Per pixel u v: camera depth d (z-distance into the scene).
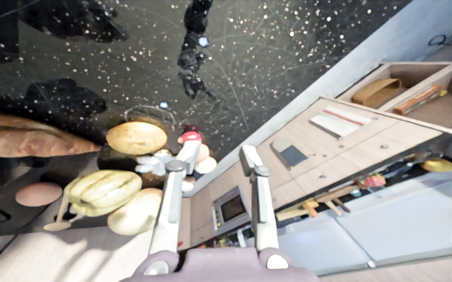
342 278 0.889
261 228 0.051
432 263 0.693
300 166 1.128
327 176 0.947
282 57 0.169
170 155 0.247
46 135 0.145
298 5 0.135
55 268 0.333
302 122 1.320
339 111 1.046
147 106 0.175
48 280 0.316
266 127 1.484
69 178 0.239
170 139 0.227
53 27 0.108
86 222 0.387
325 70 0.198
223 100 0.195
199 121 0.213
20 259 0.320
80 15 0.107
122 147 0.175
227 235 1.405
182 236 1.773
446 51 1.180
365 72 1.236
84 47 0.121
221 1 0.120
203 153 0.224
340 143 0.983
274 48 0.159
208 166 0.258
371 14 0.157
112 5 0.107
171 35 0.129
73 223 0.372
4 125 0.128
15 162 0.190
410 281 0.714
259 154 1.563
